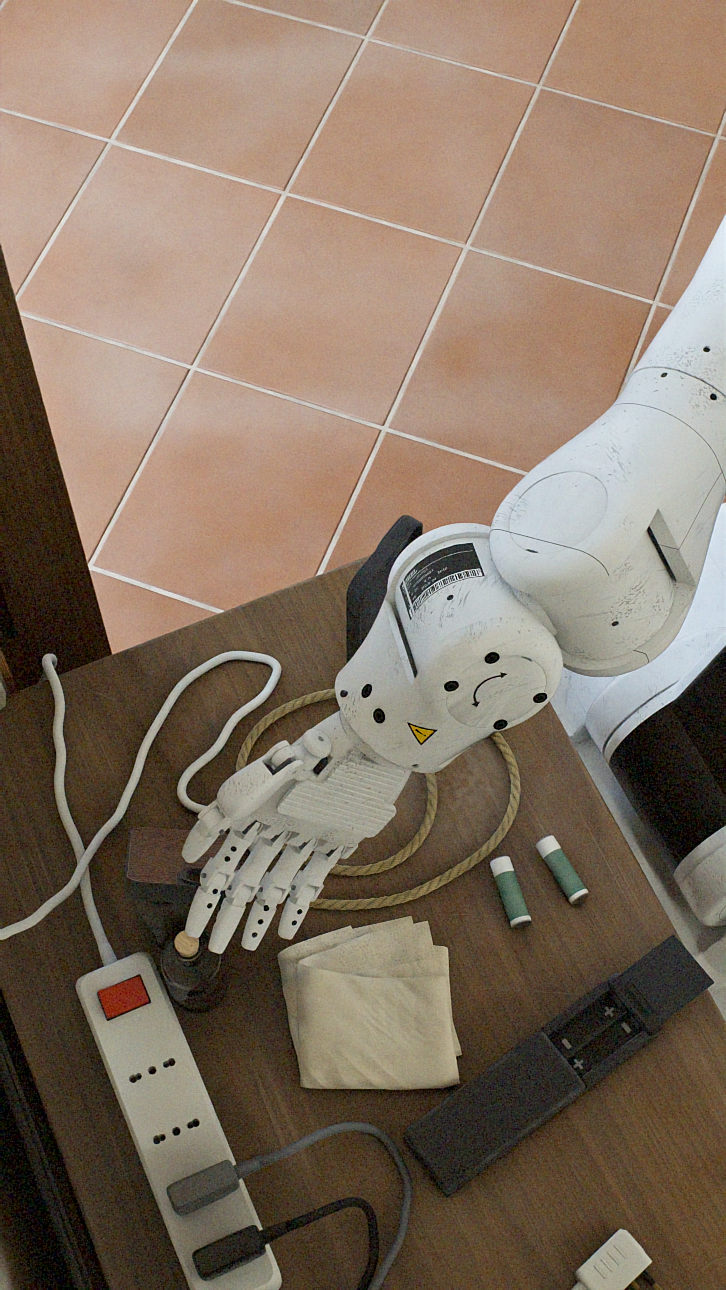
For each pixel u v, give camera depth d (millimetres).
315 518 1975
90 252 2157
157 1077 1083
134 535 1964
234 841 993
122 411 2043
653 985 1125
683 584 915
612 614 880
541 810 1208
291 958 1143
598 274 2142
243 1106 1112
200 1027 1136
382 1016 1119
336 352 2085
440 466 2009
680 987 1124
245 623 1277
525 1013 1141
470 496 1989
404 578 922
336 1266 1066
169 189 2207
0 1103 1464
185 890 1042
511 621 867
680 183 2212
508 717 901
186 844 950
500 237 2170
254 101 2277
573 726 1495
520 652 867
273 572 1942
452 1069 1105
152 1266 1065
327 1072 1101
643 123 2261
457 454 2017
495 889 1181
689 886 1350
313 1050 1104
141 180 2214
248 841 994
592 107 2274
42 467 1440
